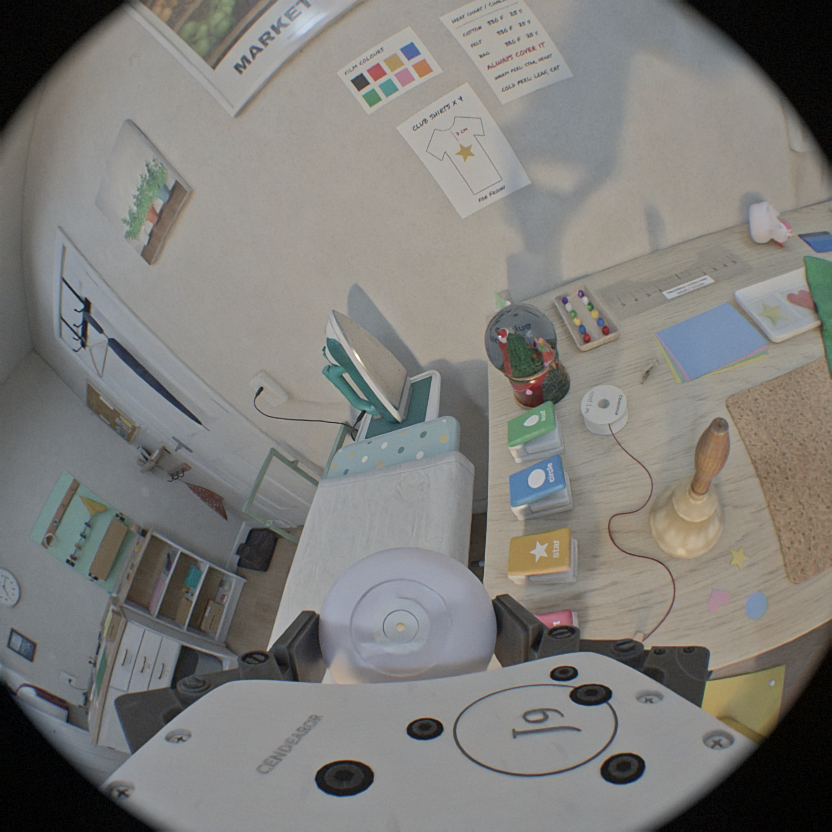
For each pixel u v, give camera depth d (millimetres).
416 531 458
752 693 250
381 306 696
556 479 285
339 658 91
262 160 465
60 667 692
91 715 562
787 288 215
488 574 315
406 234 561
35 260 638
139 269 681
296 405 1027
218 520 2227
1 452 856
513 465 392
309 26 256
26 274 694
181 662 1336
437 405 652
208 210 549
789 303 207
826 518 94
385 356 666
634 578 218
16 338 899
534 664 53
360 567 118
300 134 426
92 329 921
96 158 398
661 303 383
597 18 174
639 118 288
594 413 335
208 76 308
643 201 397
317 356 845
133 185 464
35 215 481
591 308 463
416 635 96
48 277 710
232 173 484
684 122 254
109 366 1107
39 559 918
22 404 1056
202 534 2067
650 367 326
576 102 310
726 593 146
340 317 572
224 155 452
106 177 431
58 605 910
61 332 978
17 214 428
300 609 474
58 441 1275
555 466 294
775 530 138
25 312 879
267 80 335
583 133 347
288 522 2053
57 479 1210
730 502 189
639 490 267
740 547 159
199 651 1370
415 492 512
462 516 460
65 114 255
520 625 86
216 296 735
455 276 611
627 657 55
